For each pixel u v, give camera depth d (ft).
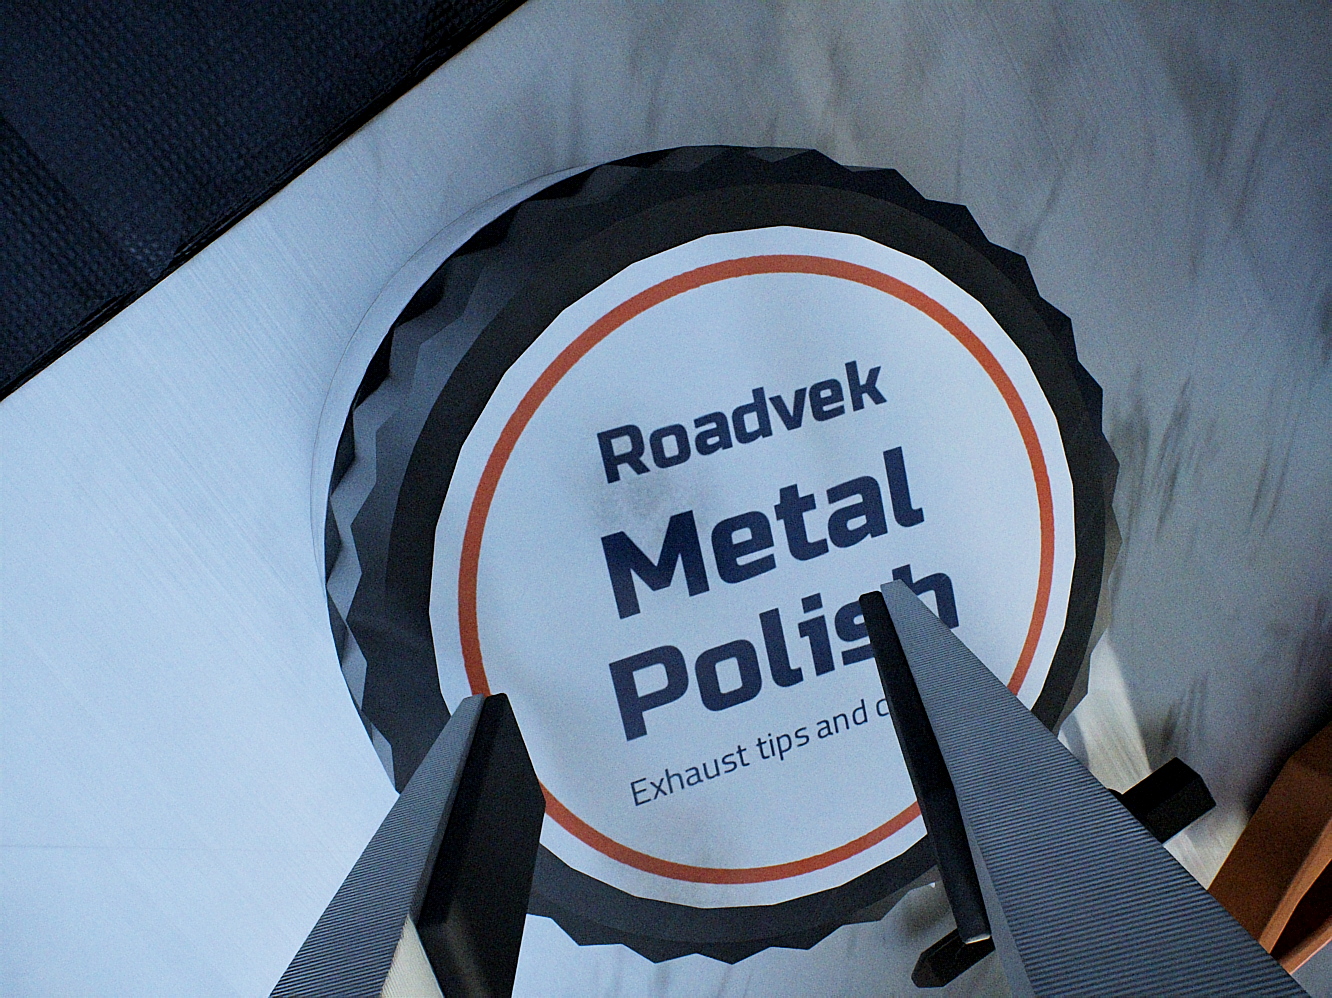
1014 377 0.454
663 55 0.563
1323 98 0.673
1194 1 0.639
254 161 0.513
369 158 0.533
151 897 0.558
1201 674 0.711
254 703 0.557
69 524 0.522
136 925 0.558
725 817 0.449
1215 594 0.705
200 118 0.503
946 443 0.450
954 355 0.445
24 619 0.523
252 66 0.506
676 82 0.567
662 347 0.412
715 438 0.423
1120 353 0.662
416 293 0.456
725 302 0.416
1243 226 0.671
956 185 0.617
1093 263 0.647
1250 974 0.194
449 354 0.394
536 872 0.431
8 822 0.534
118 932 0.556
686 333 0.414
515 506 0.406
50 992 0.552
